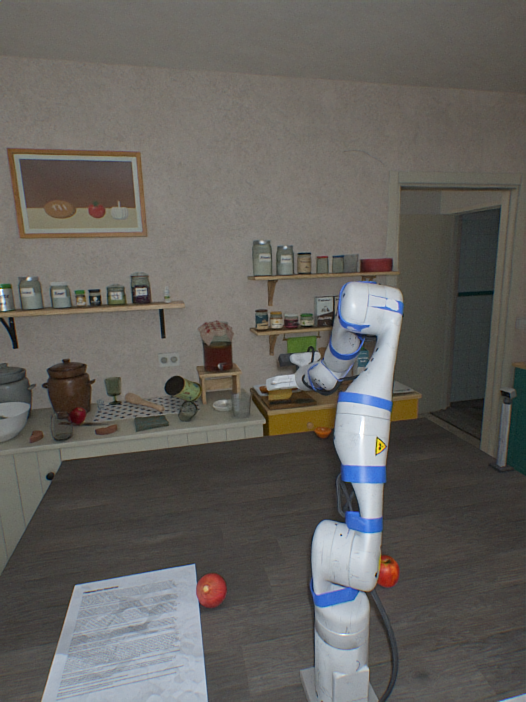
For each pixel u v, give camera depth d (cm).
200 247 232.6
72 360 228.5
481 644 85.0
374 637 87.3
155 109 213.8
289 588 101.2
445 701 74.3
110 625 92.3
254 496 141.8
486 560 108.4
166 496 143.5
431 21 177.2
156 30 177.4
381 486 67.6
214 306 241.0
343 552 64.7
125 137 213.1
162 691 77.6
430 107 247.7
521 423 293.6
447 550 112.6
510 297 286.3
